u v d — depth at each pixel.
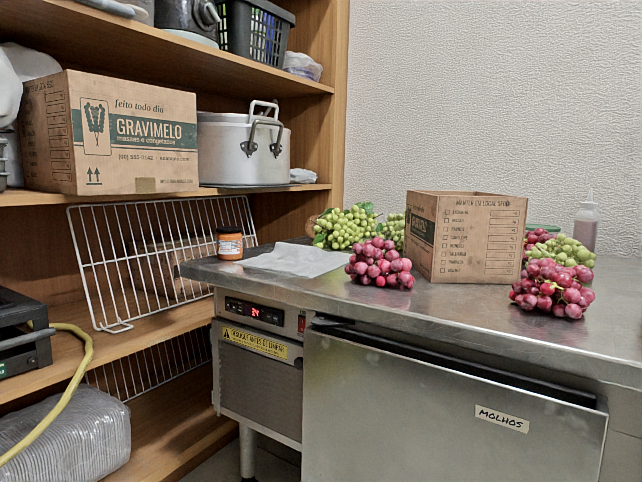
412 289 0.811
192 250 1.393
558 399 0.564
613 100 1.227
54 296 1.271
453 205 0.830
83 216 1.316
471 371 0.626
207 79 1.424
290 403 0.967
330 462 0.756
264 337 0.979
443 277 0.857
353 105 1.700
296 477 1.247
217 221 1.799
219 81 1.453
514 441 0.566
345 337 0.746
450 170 1.519
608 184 1.262
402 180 1.628
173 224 1.608
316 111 1.689
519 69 1.350
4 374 0.830
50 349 0.898
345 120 1.721
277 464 1.300
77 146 0.773
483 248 0.848
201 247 1.425
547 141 1.335
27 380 0.837
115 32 0.939
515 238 0.846
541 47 1.308
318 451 0.768
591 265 0.860
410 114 1.573
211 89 1.608
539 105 1.333
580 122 1.279
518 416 0.558
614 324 0.646
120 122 0.832
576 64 1.264
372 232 1.428
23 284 1.196
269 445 1.388
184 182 0.972
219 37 1.278
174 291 1.296
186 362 1.728
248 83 1.476
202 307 1.294
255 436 1.152
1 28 0.929
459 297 0.766
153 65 1.242
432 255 0.850
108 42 1.017
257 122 1.211
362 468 0.717
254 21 1.270
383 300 0.738
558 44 1.282
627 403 0.544
